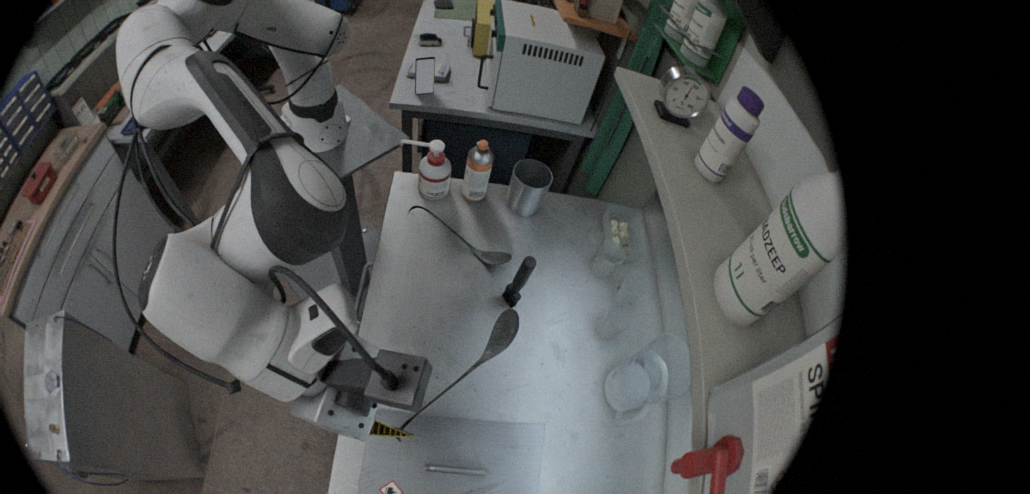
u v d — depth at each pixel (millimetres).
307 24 627
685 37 523
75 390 710
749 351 287
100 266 1254
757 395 193
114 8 1272
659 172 423
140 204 1491
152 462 951
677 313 649
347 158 947
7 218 894
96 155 1139
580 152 1443
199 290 277
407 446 520
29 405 597
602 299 737
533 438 522
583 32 1060
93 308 1213
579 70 1046
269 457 1336
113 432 814
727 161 371
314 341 324
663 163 425
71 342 766
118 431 842
